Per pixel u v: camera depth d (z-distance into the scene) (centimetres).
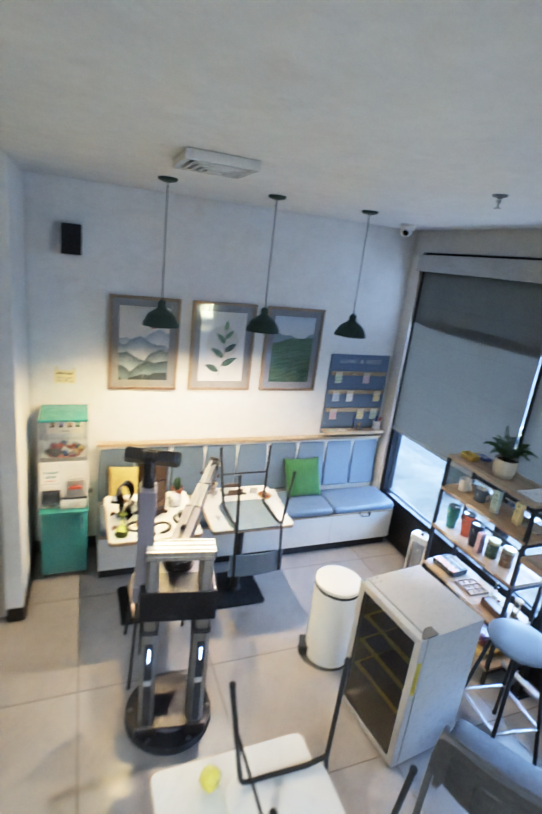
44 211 323.7
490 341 351.0
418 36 78.3
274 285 395.8
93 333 358.4
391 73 94.1
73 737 252.2
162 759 246.3
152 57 99.7
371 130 134.1
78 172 292.5
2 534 307.6
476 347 363.4
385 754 256.3
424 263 407.0
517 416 328.6
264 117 133.3
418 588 268.5
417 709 247.1
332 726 175.8
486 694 307.4
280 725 271.4
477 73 89.6
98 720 262.5
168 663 303.5
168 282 365.8
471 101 103.9
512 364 333.0
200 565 230.3
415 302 430.6
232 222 368.6
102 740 252.3
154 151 199.7
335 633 303.5
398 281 435.2
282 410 434.7
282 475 445.6
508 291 336.5
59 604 341.6
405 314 441.2
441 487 349.1
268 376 417.7
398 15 72.6
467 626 244.3
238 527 326.2
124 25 86.5
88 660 299.1
